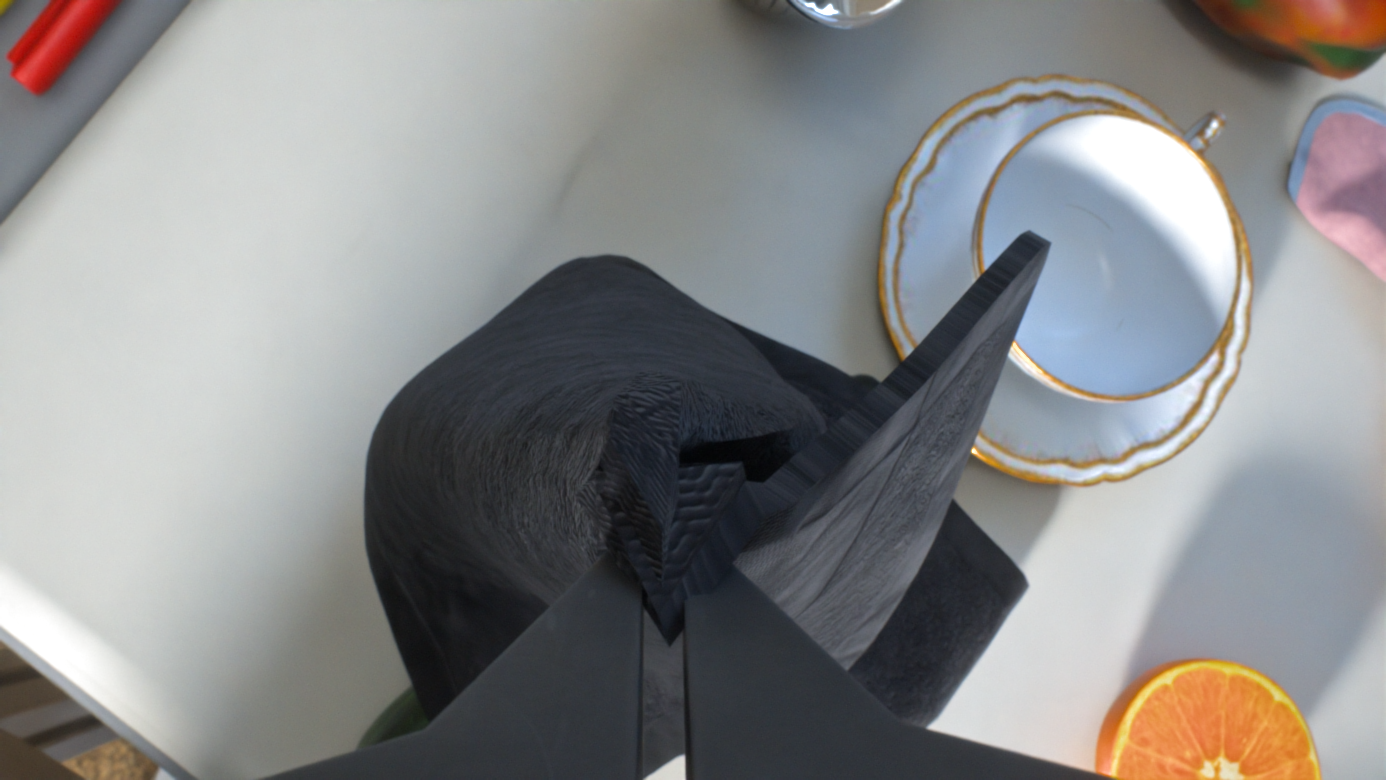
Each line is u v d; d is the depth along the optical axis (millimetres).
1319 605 401
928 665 356
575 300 322
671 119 392
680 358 223
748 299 389
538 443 166
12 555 352
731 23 399
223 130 374
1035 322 390
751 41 399
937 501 212
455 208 380
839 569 182
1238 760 358
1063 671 387
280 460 365
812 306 391
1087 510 395
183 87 374
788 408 197
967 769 86
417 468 248
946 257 389
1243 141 417
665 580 116
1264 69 421
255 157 374
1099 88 392
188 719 353
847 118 400
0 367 358
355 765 87
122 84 372
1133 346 380
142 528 358
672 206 389
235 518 361
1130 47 416
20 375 358
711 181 392
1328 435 408
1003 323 181
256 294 370
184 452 362
